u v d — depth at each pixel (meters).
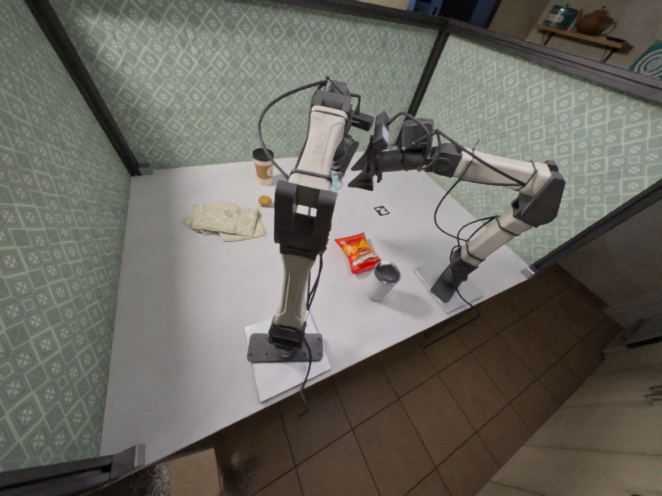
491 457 1.243
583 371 1.640
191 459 1.069
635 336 1.607
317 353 0.604
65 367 0.423
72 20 0.638
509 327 1.781
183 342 0.595
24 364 0.353
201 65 0.817
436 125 1.225
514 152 0.934
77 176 0.602
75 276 0.505
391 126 1.366
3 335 0.334
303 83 0.996
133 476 1.009
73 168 0.593
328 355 0.628
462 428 1.308
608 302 1.988
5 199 0.390
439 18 0.985
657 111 0.618
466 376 1.496
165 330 0.607
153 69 0.776
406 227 1.020
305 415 1.239
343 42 0.941
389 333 0.694
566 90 0.762
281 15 0.804
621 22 1.586
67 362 0.430
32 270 0.406
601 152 0.724
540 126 0.843
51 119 0.557
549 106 0.809
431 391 1.408
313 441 1.175
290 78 0.961
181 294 0.675
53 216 0.486
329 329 0.674
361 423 1.254
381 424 1.264
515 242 1.007
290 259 0.397
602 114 0.705
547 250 0.909
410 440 1.237
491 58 0.932
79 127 0.669
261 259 0.796
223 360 0.582
